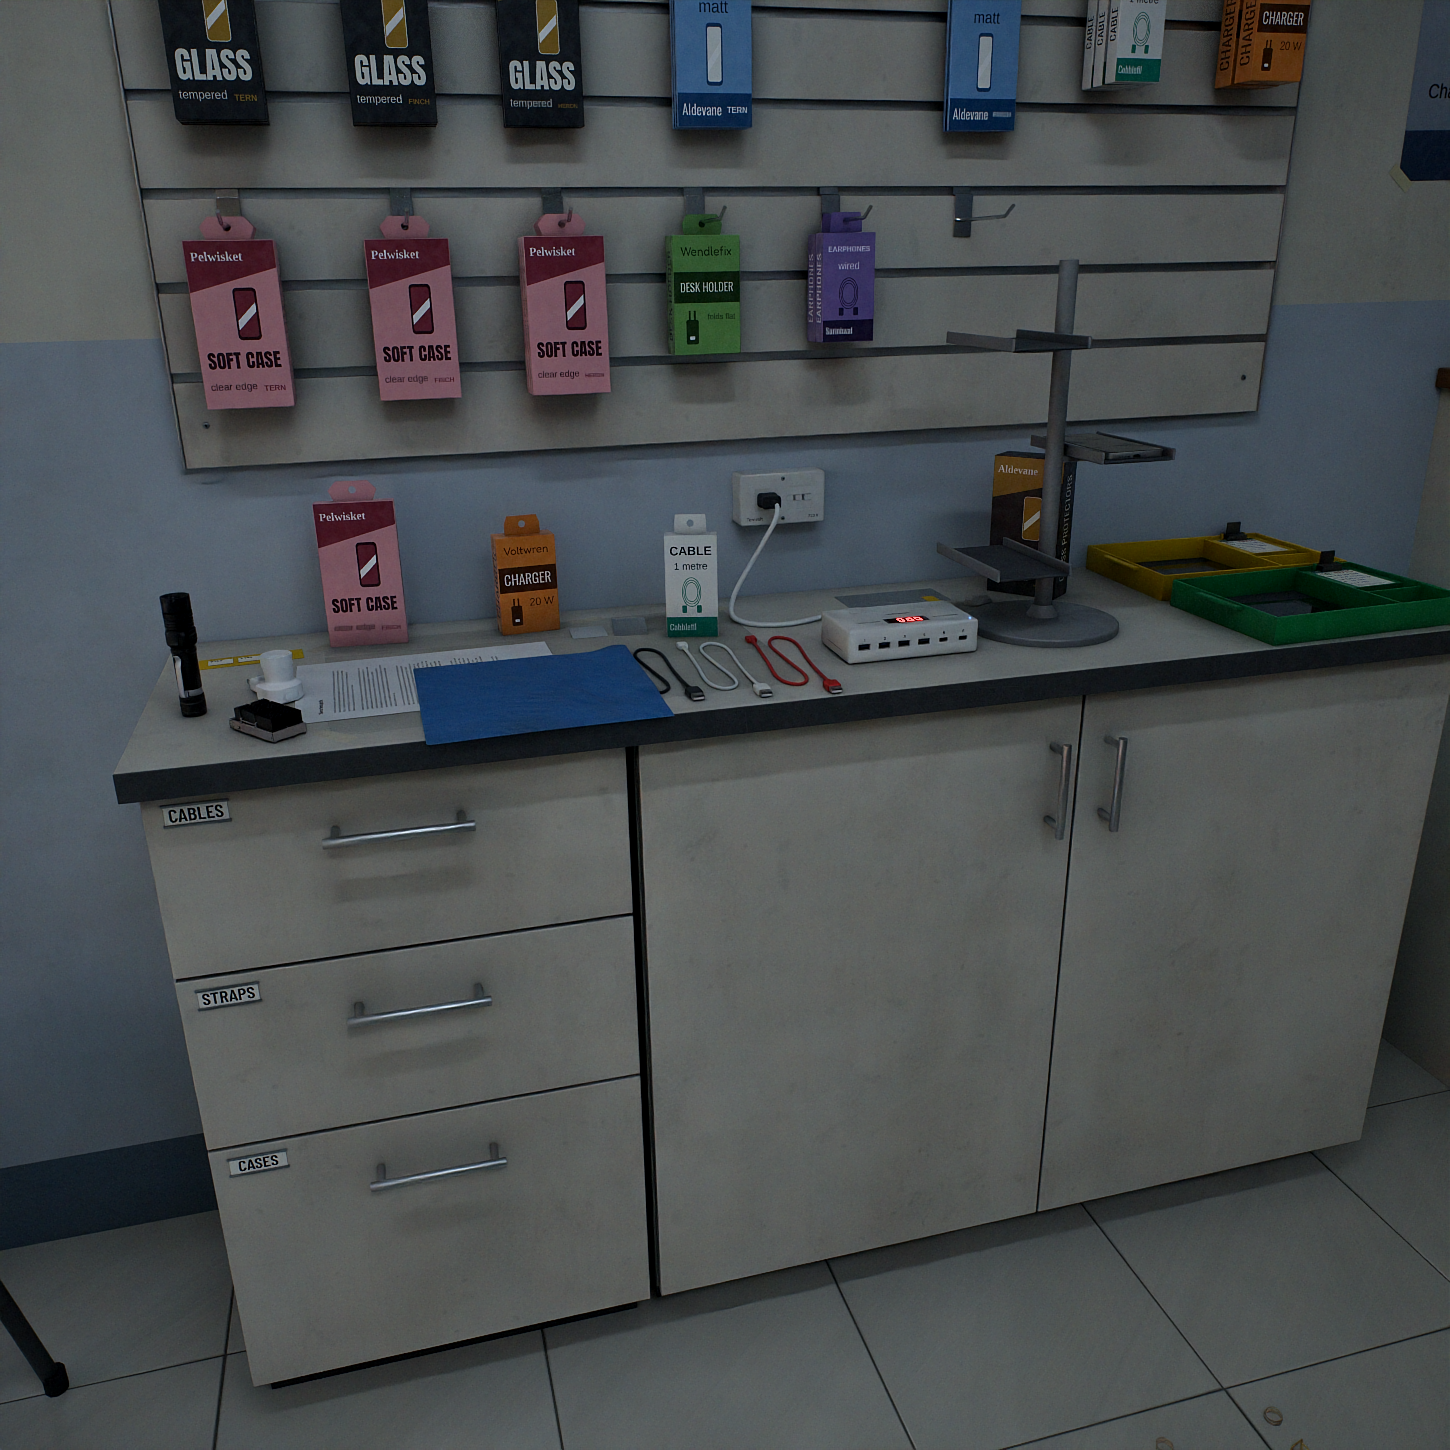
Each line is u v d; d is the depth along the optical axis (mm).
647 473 1672
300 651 1541
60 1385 1565
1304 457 1936
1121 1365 1585
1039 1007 1616
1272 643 1499
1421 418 1969
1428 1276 1714
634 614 1678
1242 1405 1527
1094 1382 1562
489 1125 1454
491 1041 1417
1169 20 1637
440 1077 1415
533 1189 1501
